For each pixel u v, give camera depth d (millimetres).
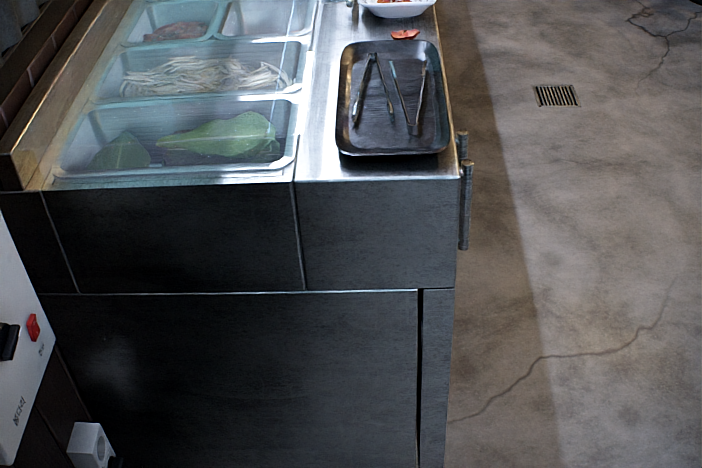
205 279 1057
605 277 1967
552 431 1625
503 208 2201
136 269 1049
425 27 1236
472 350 1816
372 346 1137
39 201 974
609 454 1567
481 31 3041
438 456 1334
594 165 2333
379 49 1156
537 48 2915
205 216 983
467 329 1867
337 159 971
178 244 1016
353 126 1014
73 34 1175
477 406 1692
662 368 1728
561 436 1613
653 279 1949
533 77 2748
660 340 1793
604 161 2346
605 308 1886
